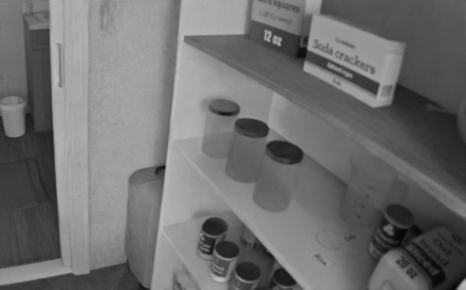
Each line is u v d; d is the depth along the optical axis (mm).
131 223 1521
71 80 1269
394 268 541
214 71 1125
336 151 997
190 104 1147
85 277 1660
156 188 1389
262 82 752
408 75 737
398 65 603
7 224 1961
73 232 1556
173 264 1453
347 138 954
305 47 882
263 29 980
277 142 868
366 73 630
